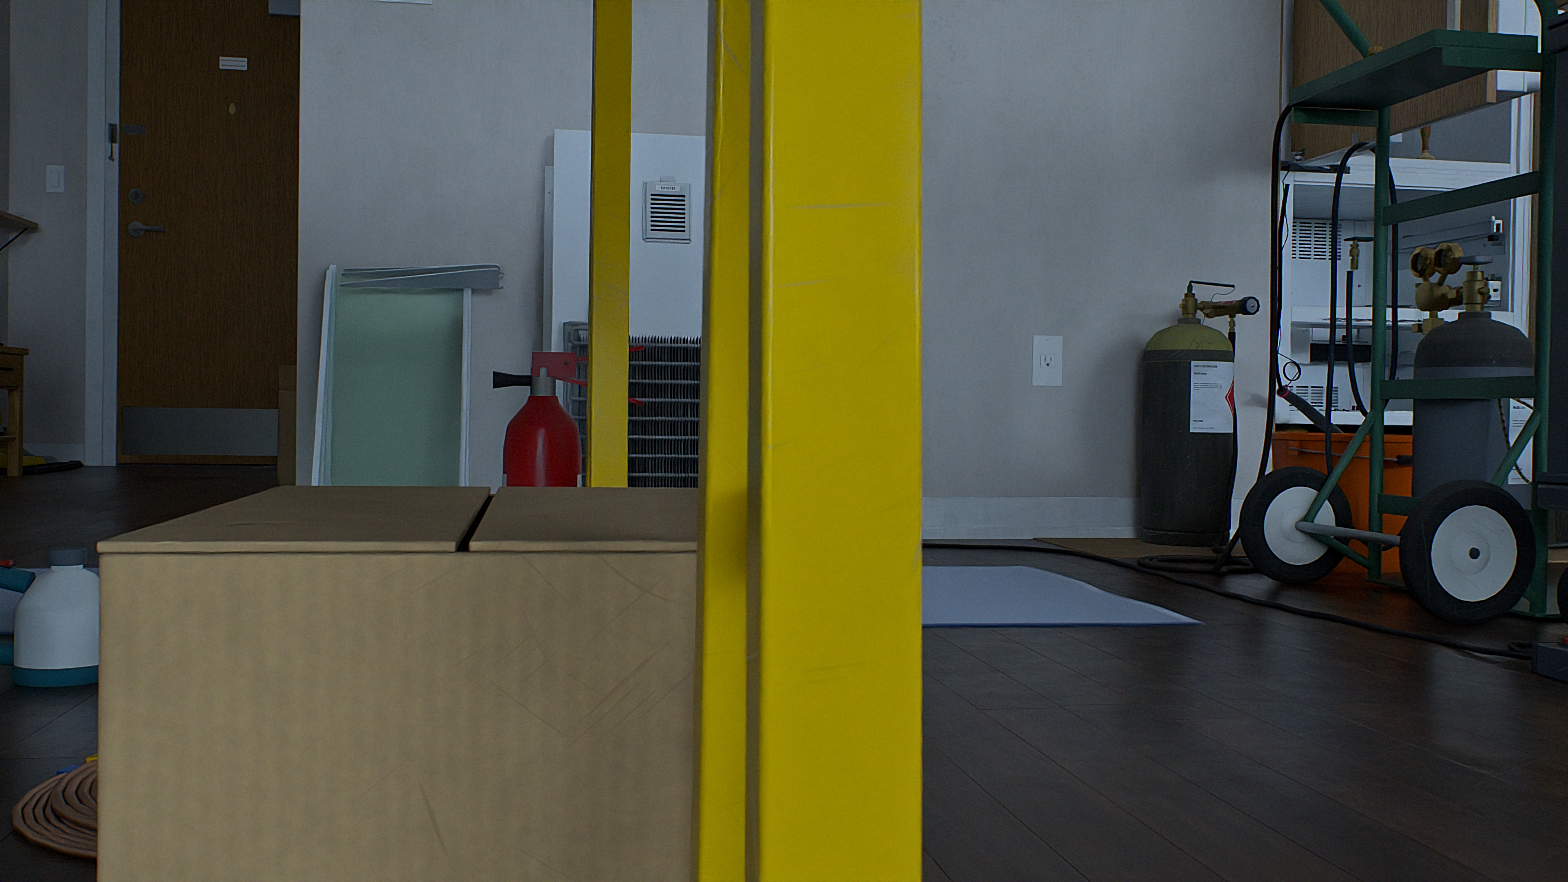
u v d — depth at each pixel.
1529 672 1.552
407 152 2.886
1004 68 3.103
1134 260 3.162
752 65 0.300
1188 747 1.177
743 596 0.378
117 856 0.420
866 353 0.285
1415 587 1.881
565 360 1.455
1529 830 0.953
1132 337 3.164
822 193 0.285
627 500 0.637
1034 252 3.121
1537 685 1.476
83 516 3.324
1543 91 1.939
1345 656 1.638
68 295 5.824
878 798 0.282
